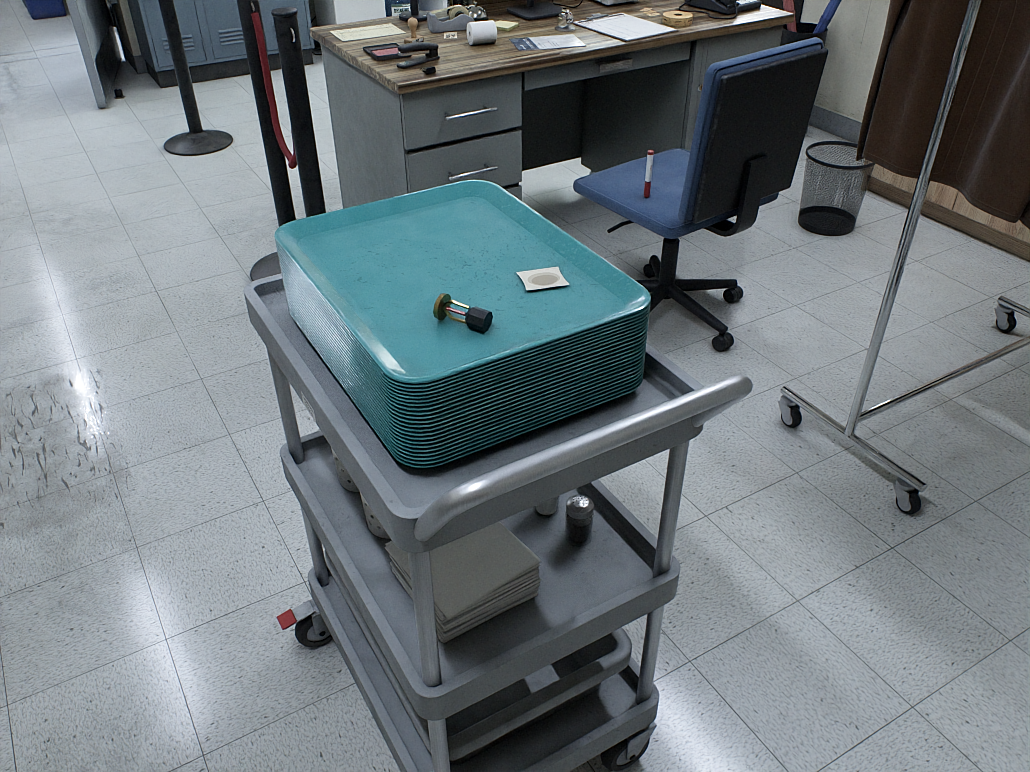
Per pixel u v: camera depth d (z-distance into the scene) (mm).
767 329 2771
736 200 2358
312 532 1616
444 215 1284
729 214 2456
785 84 2202
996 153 1712
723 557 1989
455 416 966
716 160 2203
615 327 1028
